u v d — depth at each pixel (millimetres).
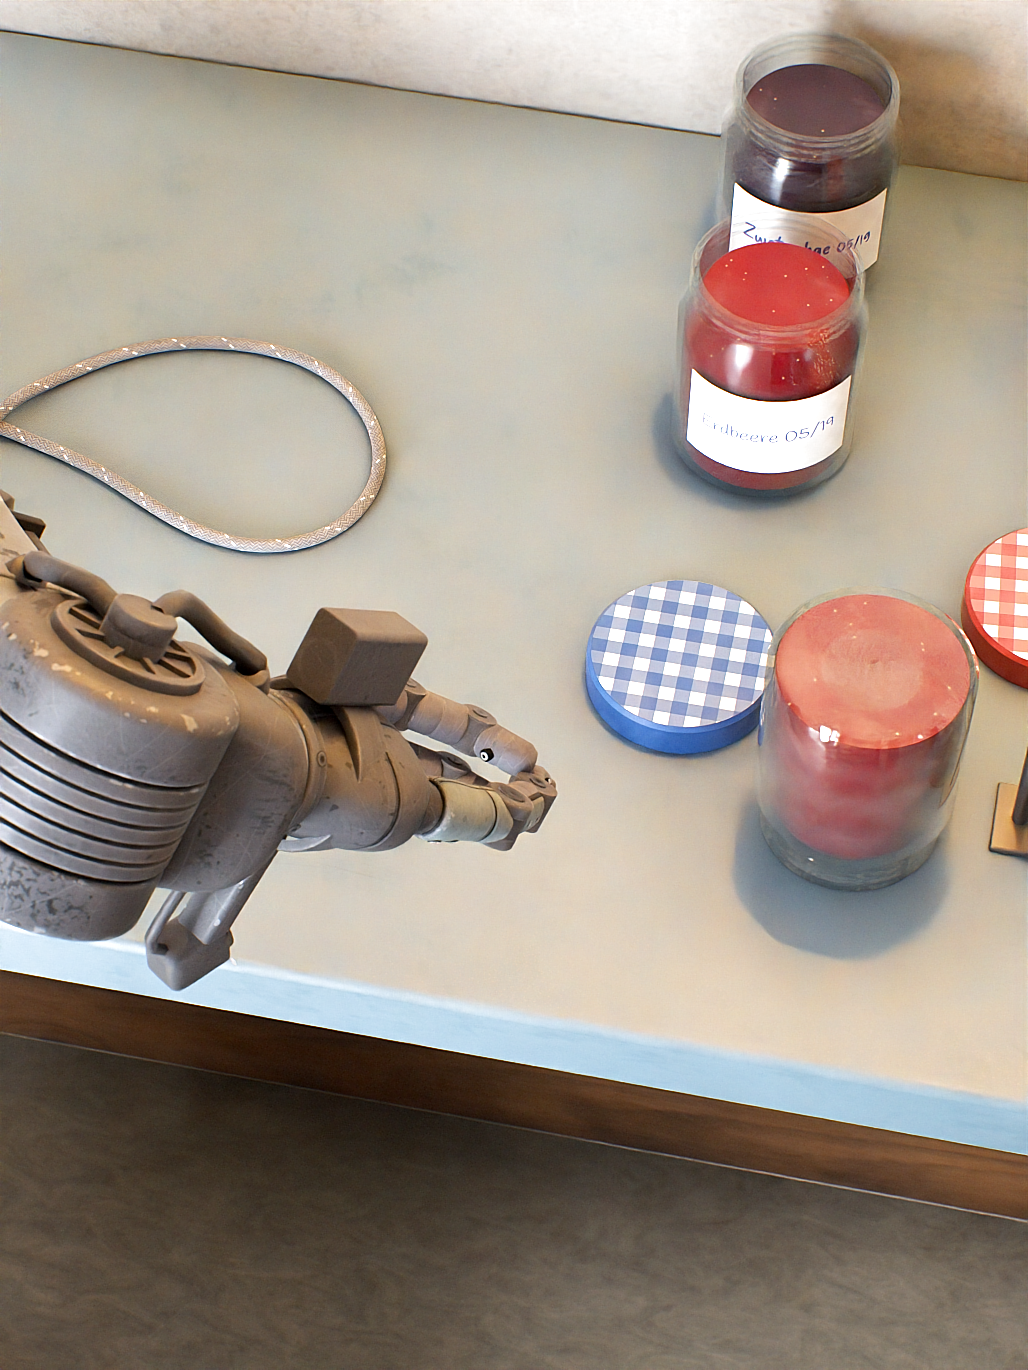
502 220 1282
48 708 713
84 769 716
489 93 1321
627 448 1212
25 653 716
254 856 774
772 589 1172
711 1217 1958
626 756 1128
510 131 1312
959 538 1187
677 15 1268
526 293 1259
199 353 1239
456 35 1300
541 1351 1905
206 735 725
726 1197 1966
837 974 1076
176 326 1247
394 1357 1902
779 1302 1925
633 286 1261
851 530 1189
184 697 730
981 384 1232
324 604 1167
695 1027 1063
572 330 1247
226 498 1196
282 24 1314
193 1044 1989
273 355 1235
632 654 1137
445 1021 1076
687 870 1100
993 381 1233
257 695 769
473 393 1228
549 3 1277
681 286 1261
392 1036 1091
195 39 1330
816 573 1177
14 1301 1921
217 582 1172
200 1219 1954
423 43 1307
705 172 1299
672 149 1306
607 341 1244
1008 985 1074
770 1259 1942
